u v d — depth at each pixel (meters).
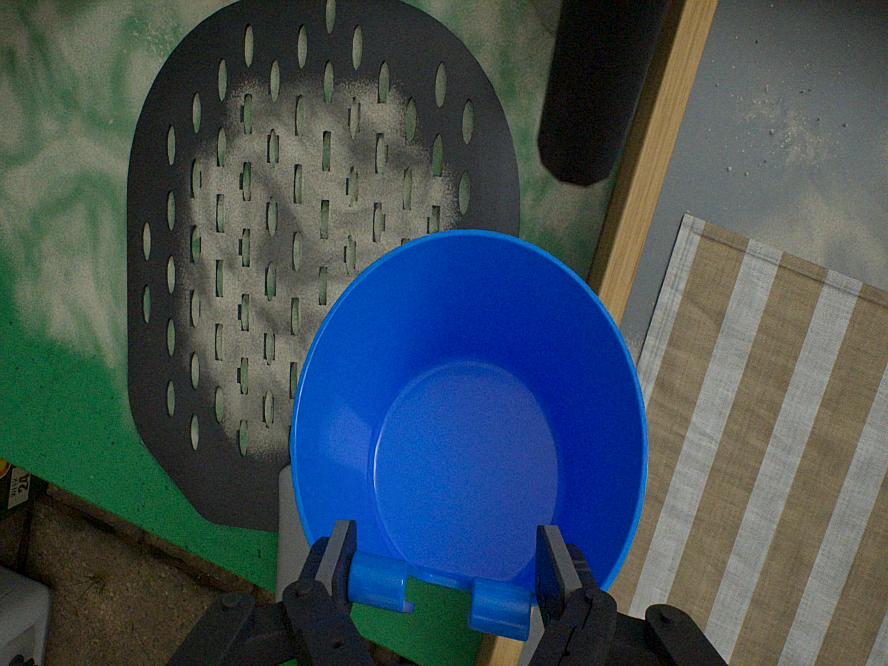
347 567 0.175
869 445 0.355
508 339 0.296
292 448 0.227
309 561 0.174
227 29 0.400
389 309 0.271
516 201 0.383
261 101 0.401
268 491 0.427
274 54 0.397
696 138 0.355
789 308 0.354
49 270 0.440
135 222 0.423
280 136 0.402
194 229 0.421
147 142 0.416
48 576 1.330
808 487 0.362
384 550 0.279
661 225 0.362
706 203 0.357
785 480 0.363
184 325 0.424
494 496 0.293
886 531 0.358
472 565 0.283
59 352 0.445
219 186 0.411
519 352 0.298
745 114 0.349
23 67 0.429
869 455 0.355
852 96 0.341
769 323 0.356
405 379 0.313
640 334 0.370
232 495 0.431
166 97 0.411
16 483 1.196
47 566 1.328
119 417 0.443
